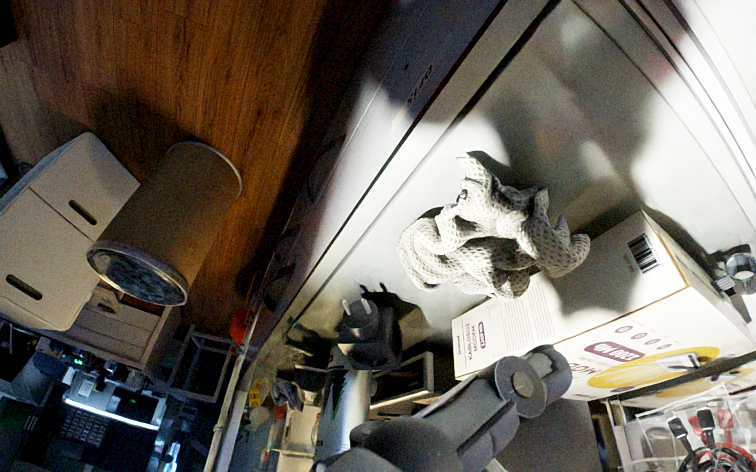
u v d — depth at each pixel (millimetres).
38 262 1018
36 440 2917
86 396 3108
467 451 54
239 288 2423
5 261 895
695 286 141
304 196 872
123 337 2200
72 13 874
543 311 218
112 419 3187
